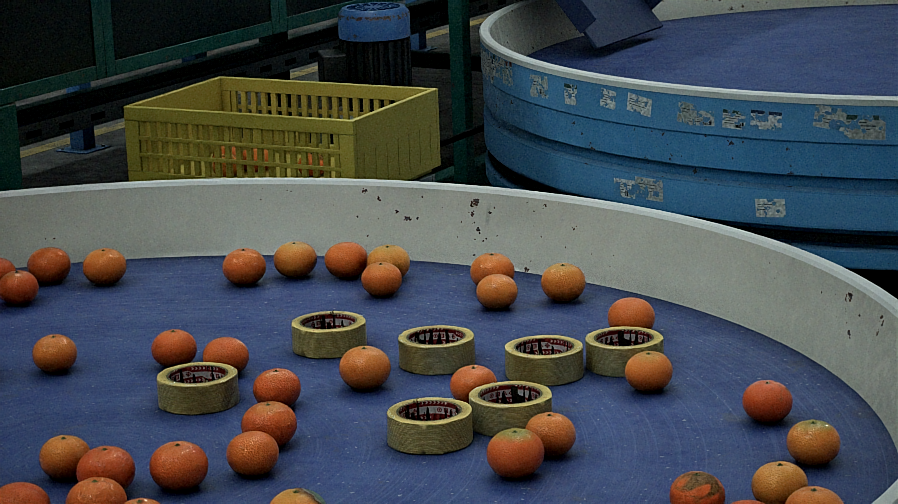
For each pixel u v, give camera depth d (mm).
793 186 4354
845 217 4316
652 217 3401
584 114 4627
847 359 2966
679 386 2959
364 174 4221
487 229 3594
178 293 3501
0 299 3504
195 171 4357
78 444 2678
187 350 3100
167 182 3734
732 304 3251
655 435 2773
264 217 3721
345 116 4565
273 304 3420
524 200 3561
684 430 2788
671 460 2684
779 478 2490
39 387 3054
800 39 5660
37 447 2812
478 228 3602
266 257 3702
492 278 3332
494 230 3588
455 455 2728
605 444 2748
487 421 2789
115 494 2512
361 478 2661
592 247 3479
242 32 4902
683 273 3344
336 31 5571
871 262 4322
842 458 2670
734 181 4414
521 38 5569
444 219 3631
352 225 3689
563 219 3517
